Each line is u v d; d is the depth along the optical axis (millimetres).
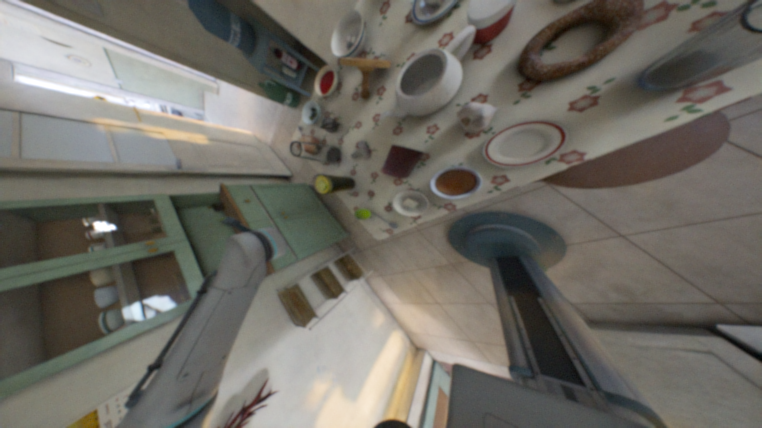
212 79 2884
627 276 676
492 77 266
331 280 1314
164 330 830
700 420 420
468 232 943
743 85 160
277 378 928
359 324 1402
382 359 1308
